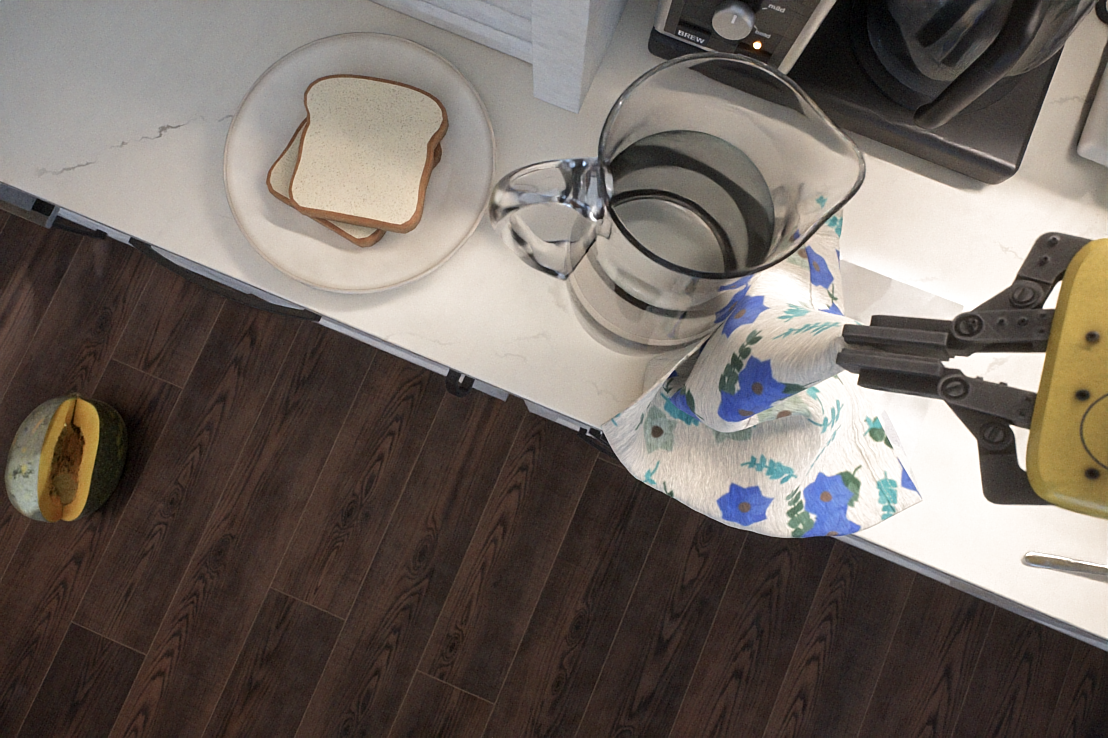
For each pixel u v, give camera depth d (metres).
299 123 0.507
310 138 0.477
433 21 0.509
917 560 0.481
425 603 1.369
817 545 1.376
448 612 1.367
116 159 0.514
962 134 0.477
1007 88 0.477
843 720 1.340
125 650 1.363
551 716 1.345
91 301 1.438
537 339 0.498
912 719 1.340
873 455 0.484
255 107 0.499
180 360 1.423
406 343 0.498
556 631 1.361
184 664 1.359
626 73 0.519
